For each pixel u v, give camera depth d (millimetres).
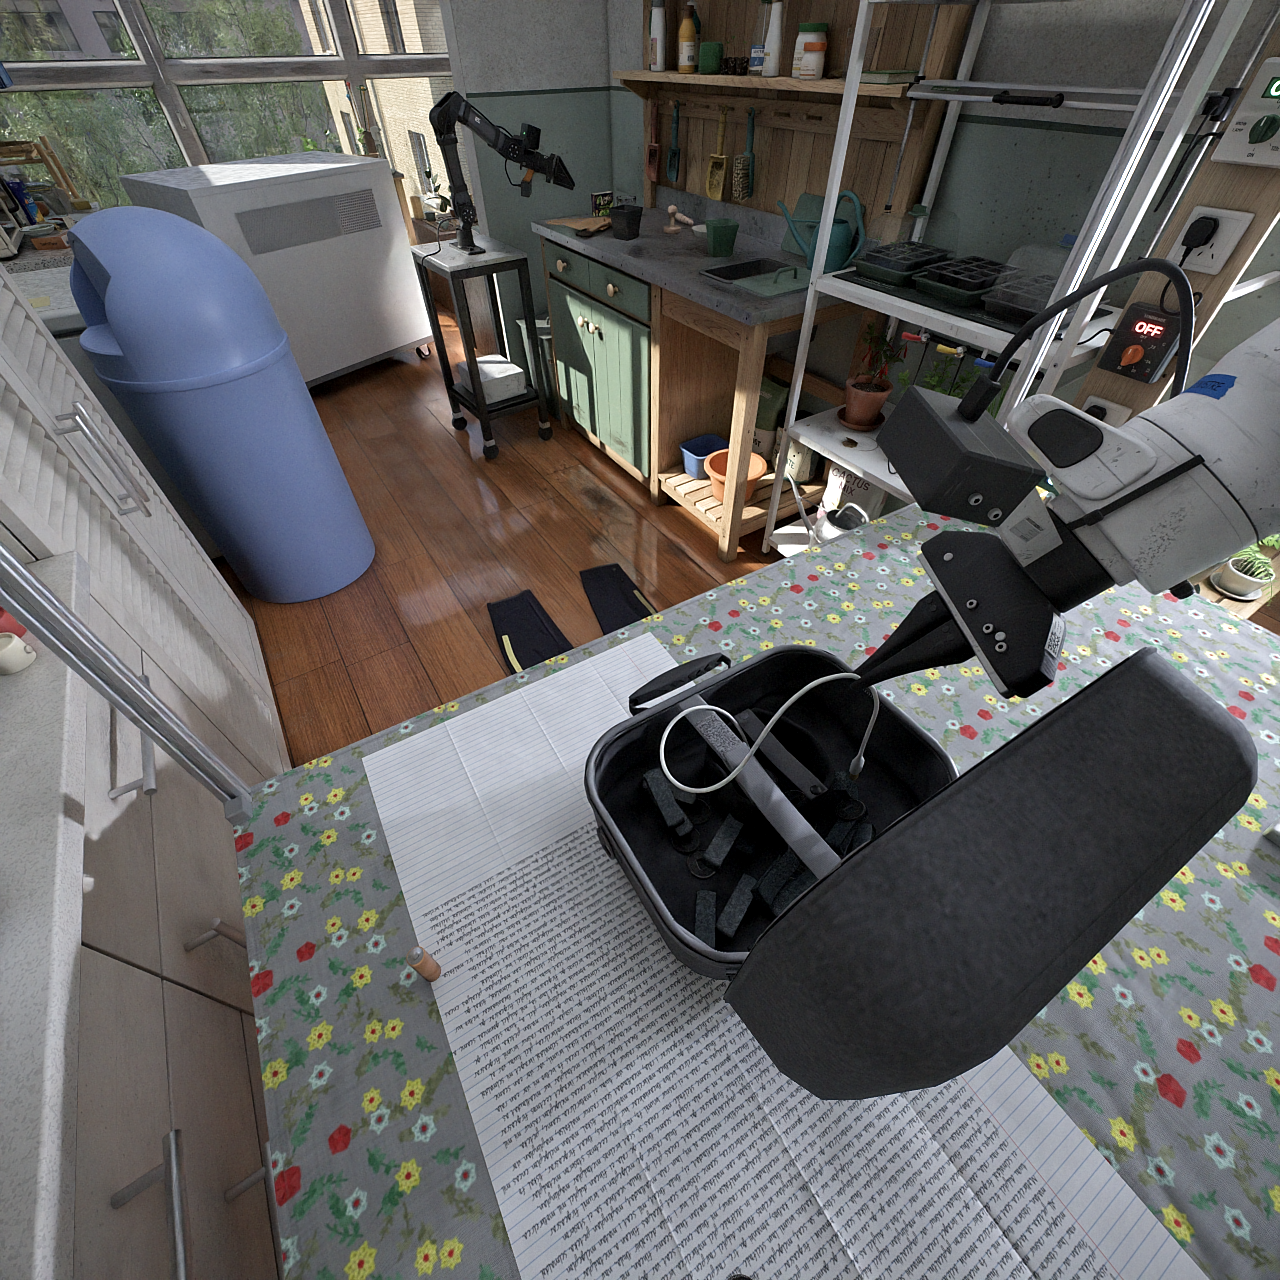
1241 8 767
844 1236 370
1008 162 1384
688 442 2217
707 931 467
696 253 1890
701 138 2083
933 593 388
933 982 209
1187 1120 408
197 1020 604
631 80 2097
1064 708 273
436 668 1762
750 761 504
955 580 374
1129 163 674
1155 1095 418
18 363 951
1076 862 232
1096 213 718
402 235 3012
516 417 2928
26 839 493
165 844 703
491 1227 374
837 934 225
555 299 2353
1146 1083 423
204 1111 550
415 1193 386
